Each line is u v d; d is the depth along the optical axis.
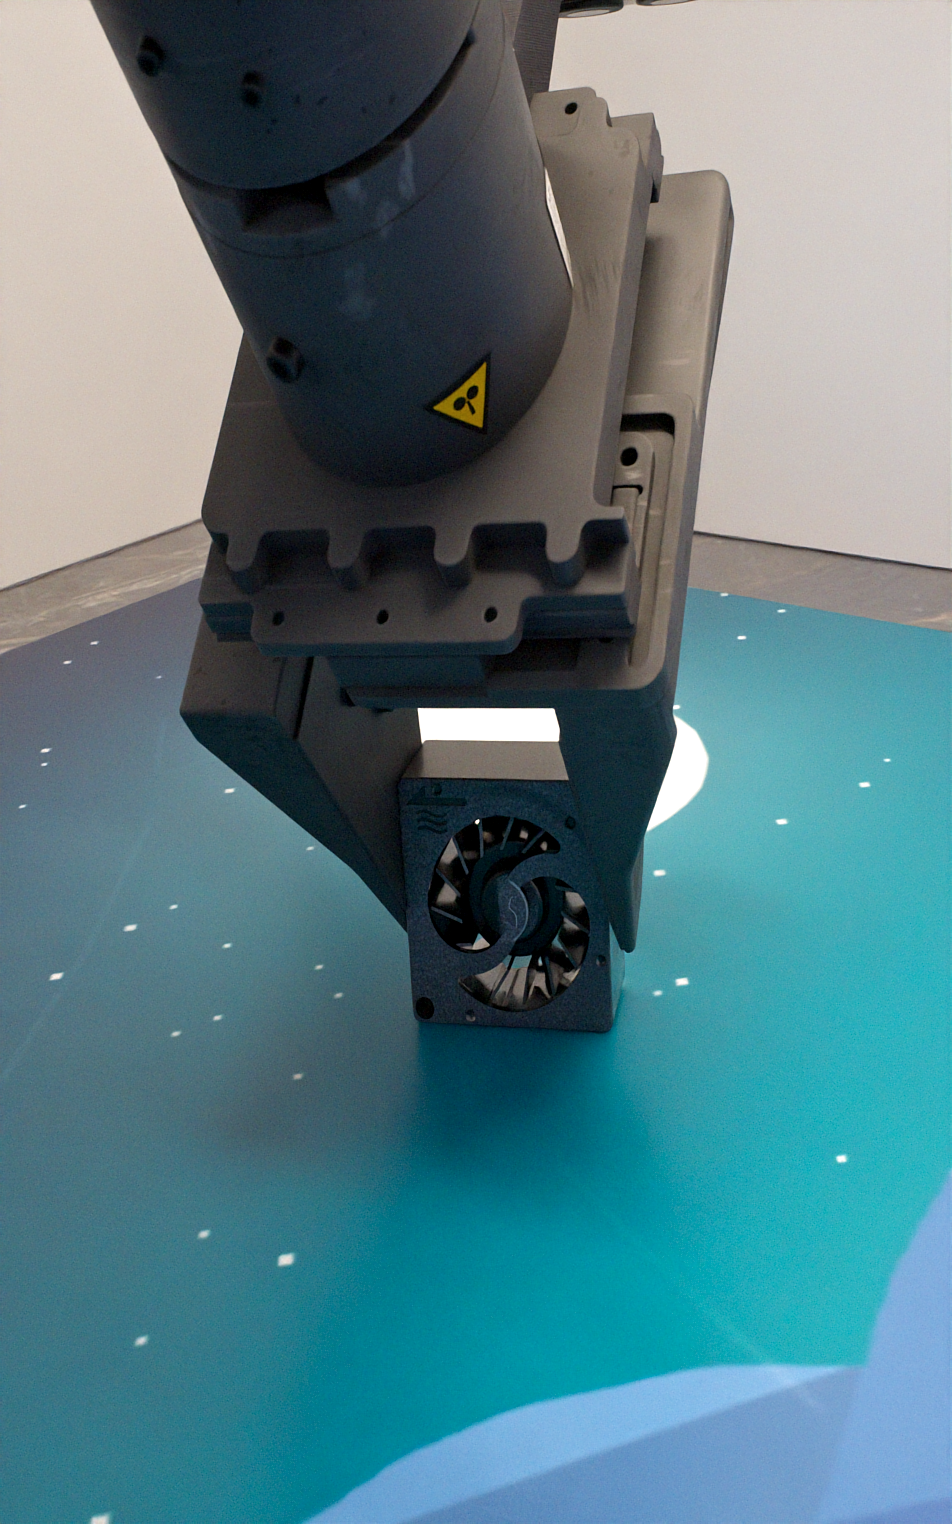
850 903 0.405
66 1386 0.284
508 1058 0.358
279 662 0.318
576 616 0.286
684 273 0.328
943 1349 0.275
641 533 0.298
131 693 0.574
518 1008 0.367
